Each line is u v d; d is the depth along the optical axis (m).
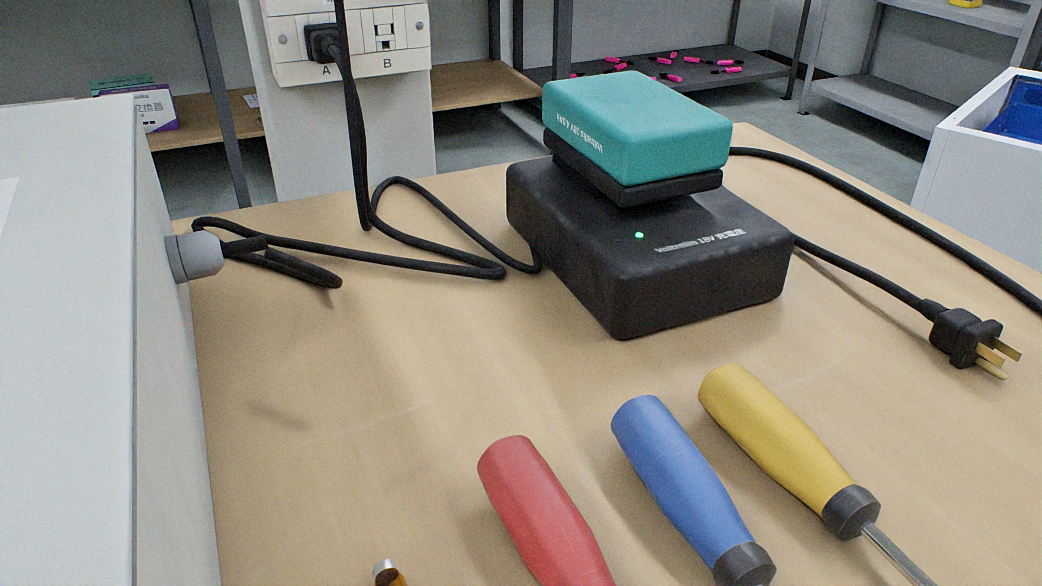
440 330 0.441
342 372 0.408
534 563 0.286
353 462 0.352
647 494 0.336
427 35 0.581
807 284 0.485
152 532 0.189
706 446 0.361
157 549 0.190
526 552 0.289
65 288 0.247
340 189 0.656
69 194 0.307
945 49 2.931
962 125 1.705
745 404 0.348
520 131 3.068
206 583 0.258
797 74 3.678
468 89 2.842
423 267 0.487
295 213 0.569
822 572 0.301
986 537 0.316
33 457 0.183
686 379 0.404
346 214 0.567
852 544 0.313
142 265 0.287
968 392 0.395
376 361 0.416
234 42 2.804
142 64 2.717
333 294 0.474
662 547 0.312
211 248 0.400
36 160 0.336
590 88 0.484
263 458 0.354
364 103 0.626
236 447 0.360
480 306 0.463
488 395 0.392
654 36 3.529
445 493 0.336
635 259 0.413
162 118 2.447
